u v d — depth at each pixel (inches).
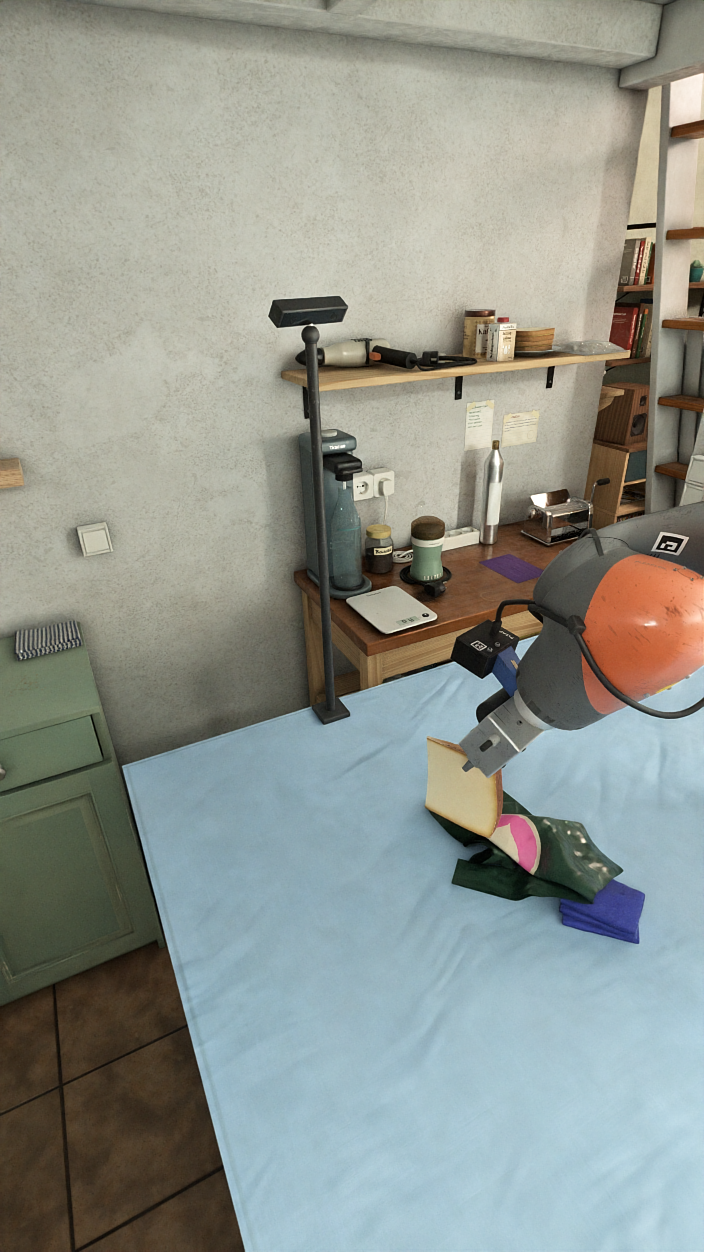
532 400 81.32
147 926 67.61
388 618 64.05
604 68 66.72
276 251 60.39
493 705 27.39
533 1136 25.68
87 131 50.48
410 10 52.63
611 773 43.76
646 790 42.27
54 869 59.12
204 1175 53.20
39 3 46.19
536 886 34.77
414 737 47.69
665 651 20.44
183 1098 58.17
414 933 33.66
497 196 67.61
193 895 36.10
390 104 59.24
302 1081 27.66
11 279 52.42
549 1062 28.05
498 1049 28.57
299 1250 22.89
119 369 58.84
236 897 35.90
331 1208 23.89
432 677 54.60
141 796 43.08
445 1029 29.38
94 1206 51.57
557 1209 23.68
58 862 58.98
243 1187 24.51
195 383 62.32
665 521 23.70
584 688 23.03
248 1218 23.70
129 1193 52.25
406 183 62.93
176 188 54.72
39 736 52.57
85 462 61.02
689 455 92.98
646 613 20.56
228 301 60.43
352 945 33.16
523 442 83.58
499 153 65.72
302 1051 28.72
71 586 65.58
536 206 70.06
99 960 66.67
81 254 53.78
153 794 43.22
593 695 23.03
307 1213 23.78
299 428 69.08
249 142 55.62
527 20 56.96
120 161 52.22
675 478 97.65
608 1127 25.88
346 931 33.87
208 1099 27.16
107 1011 65.25
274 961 32.51
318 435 39.46
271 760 45.89
